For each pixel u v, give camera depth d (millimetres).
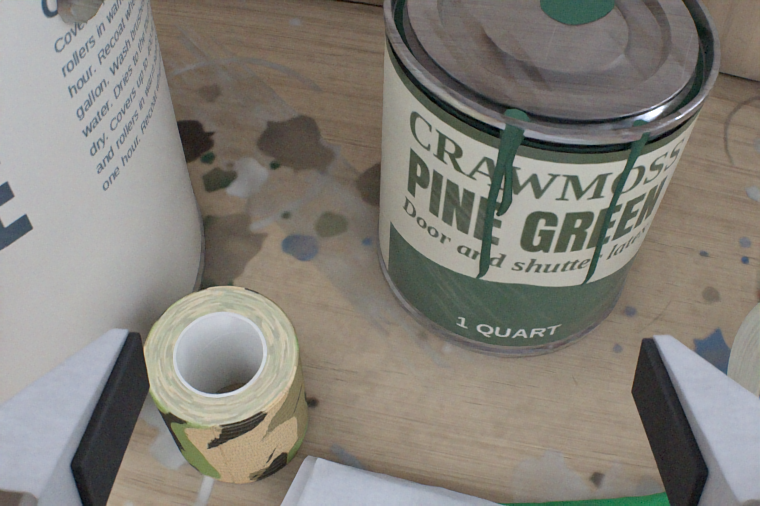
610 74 236
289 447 278
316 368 309
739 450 103
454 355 314
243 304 265
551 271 267
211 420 241
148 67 239
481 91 222
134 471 281
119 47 213
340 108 387
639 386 131
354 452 290
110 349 124
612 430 299
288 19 423
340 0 434
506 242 257
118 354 125
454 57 229
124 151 232
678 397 118
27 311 227
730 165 378
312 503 265
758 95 409
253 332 264
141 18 228
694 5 254
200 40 412
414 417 299
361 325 320
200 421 241
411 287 309
